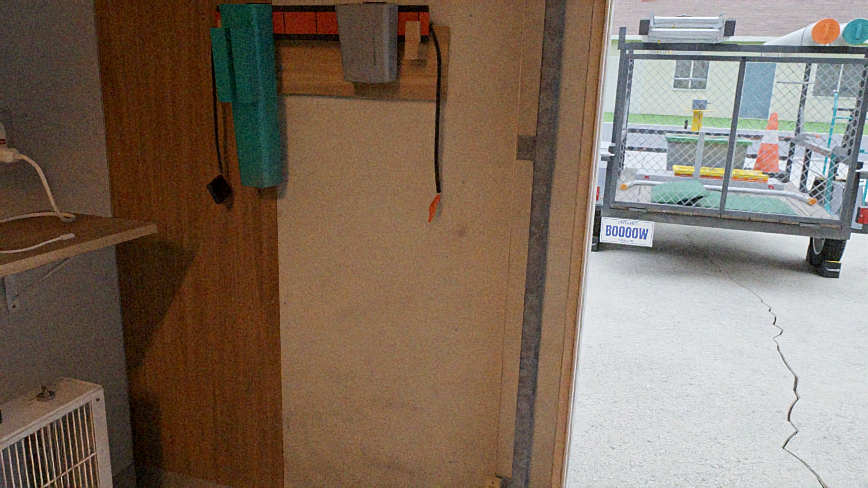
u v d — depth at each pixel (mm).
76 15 1376
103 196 1497
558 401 1278
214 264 1467
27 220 1247
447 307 1308
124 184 1497
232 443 1568
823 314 3441
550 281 1228
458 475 1387
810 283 3988
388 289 1341
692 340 3027
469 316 1297
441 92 1194
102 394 1321
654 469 1999
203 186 1429
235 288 1463
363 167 1298
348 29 1125
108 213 1517
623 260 4364
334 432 1466
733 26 3099
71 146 1400
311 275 1393
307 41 1255
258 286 1442
